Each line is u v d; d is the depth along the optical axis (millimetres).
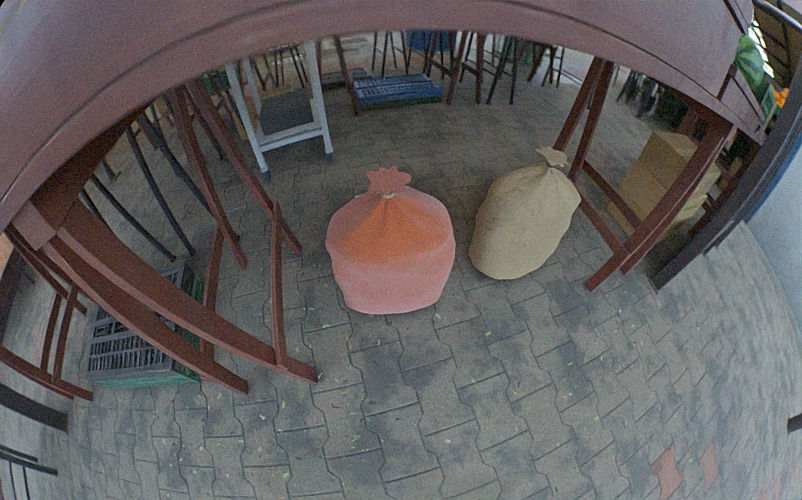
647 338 792
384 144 1448
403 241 600
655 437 565
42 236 96
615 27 125
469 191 1224
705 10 81
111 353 551
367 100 1653
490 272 901
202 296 861
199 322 340
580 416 661
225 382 565
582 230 1106
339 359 785
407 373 766
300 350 795
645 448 551
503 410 695
